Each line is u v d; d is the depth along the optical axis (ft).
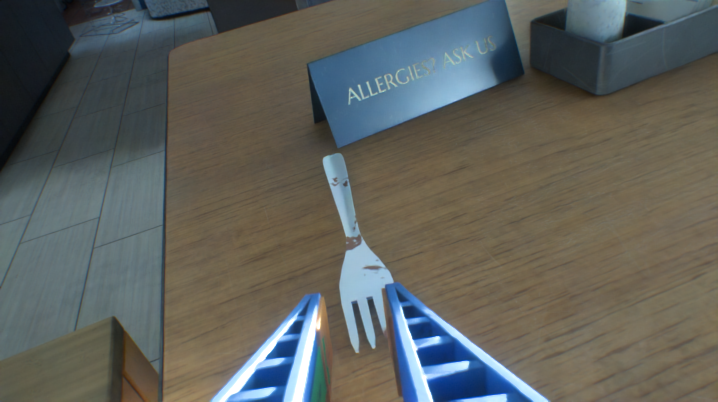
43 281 5.014
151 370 1.215
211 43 1.895
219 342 0.670
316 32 1.740
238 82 1.484
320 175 0.965
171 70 1.715
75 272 5.030
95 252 5.250
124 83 9.885
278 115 1.233
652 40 0.958
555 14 1.123
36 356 1.057
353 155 1.002
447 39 1.075
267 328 0.673
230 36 1.922
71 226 5.784
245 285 0.752
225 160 1.094
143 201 5.924
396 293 0.383
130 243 5.257
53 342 1.082
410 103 1.068
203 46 1.883
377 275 0.697
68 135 8.178
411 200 0.842
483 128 0.987
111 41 13.117
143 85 9.540
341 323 0.655
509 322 0.604
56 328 4.403
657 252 0.646
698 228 0.666
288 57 1.580
